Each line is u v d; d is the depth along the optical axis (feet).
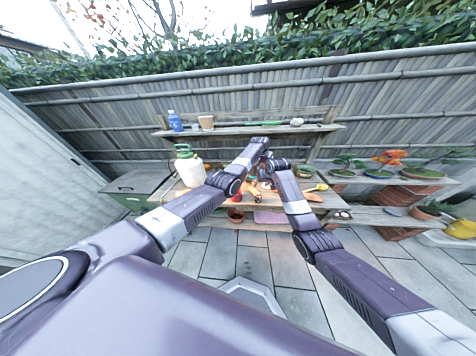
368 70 2.470
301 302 2.734
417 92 2.640
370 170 3.196
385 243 3.718
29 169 3.075
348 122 3.195
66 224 3.714
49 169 3.387
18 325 0.288
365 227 4.205
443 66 2.333
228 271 3.319
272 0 5.528
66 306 0.246
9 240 2.821
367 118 3.033
